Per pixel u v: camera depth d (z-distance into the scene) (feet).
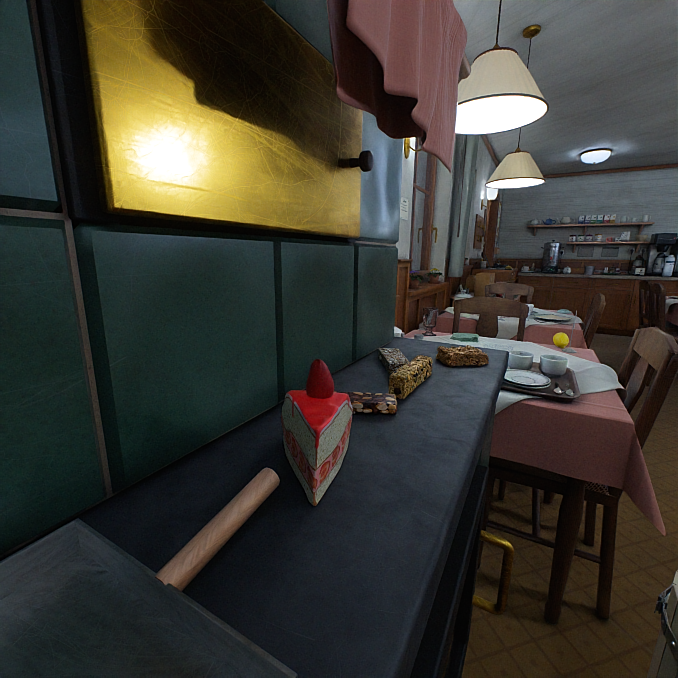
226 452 1.102
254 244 1.187
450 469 1.027
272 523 0.813
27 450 0.713
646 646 3.496
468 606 1.741
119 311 0.827
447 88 1.592
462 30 1.616
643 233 17.860
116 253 0.806
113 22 0.710
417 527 0.806
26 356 0.693
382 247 2.165
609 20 6.741
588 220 18.512
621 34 7.158
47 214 0.712
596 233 18.790
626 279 16.889
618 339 16.763
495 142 13.976
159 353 0.945
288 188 1.244
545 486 3.741
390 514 0.845
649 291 11.440
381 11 0.903
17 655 0.538
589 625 3.690
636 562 4.462
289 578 0.675
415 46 1.101
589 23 6.833
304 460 0.904
